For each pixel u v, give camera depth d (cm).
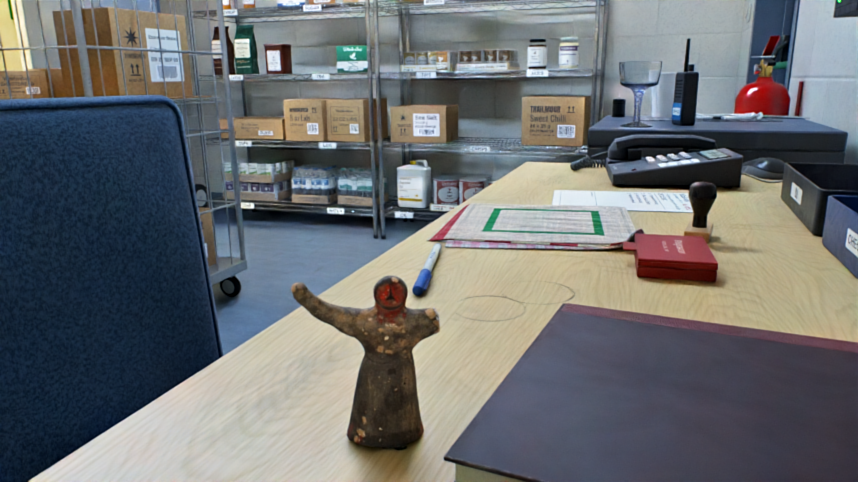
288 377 39.3
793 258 63.5
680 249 60.2
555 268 61.1
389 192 421.4
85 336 59.1
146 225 64.4
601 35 354.9
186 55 245.4
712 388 32.6
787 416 29.9
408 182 372.3
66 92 226.3
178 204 68.1
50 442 55.9
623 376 34.1
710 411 30.4
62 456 56.8
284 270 313.1
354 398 31.8
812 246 67.8
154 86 231.8
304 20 411.1
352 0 350.1
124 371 62.4
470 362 41.1
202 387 38.2
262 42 424.9
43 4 390.4
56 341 56.8
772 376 33.9
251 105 439.6
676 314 49.0
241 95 440.2
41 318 55.6
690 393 32.2
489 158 393.3
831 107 148.9
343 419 34.4
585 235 71.7
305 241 369.1
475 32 377.3
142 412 35.4
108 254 61.2
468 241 70.6
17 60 602.7
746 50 306.7
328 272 308.9
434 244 70.6
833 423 29.2
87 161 58.2
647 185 104.9
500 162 391.7
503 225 77.1
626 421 29.6
